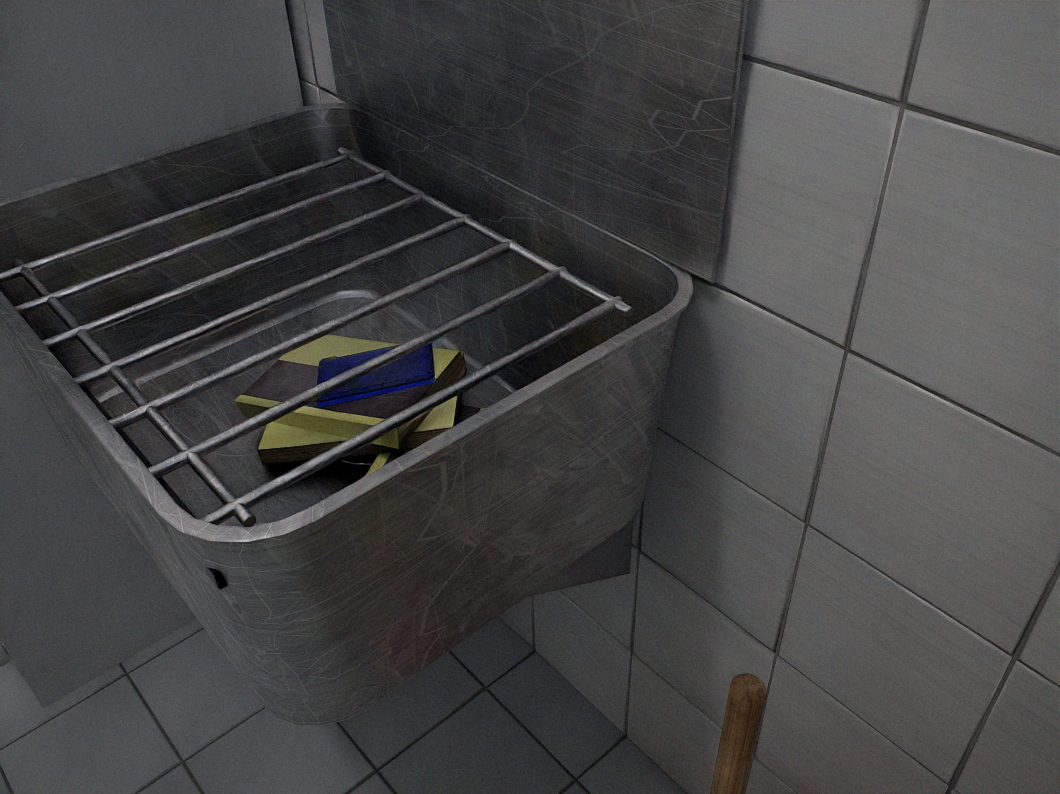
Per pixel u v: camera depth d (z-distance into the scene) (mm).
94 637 1085
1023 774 608
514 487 576
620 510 694
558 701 1076
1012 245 461
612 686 1010
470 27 689
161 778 1012
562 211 701
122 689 1101
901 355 539
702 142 568
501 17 658
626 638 939
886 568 621
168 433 550
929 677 635
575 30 609
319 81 922
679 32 545
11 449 911
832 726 742
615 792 989
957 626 596
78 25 779
